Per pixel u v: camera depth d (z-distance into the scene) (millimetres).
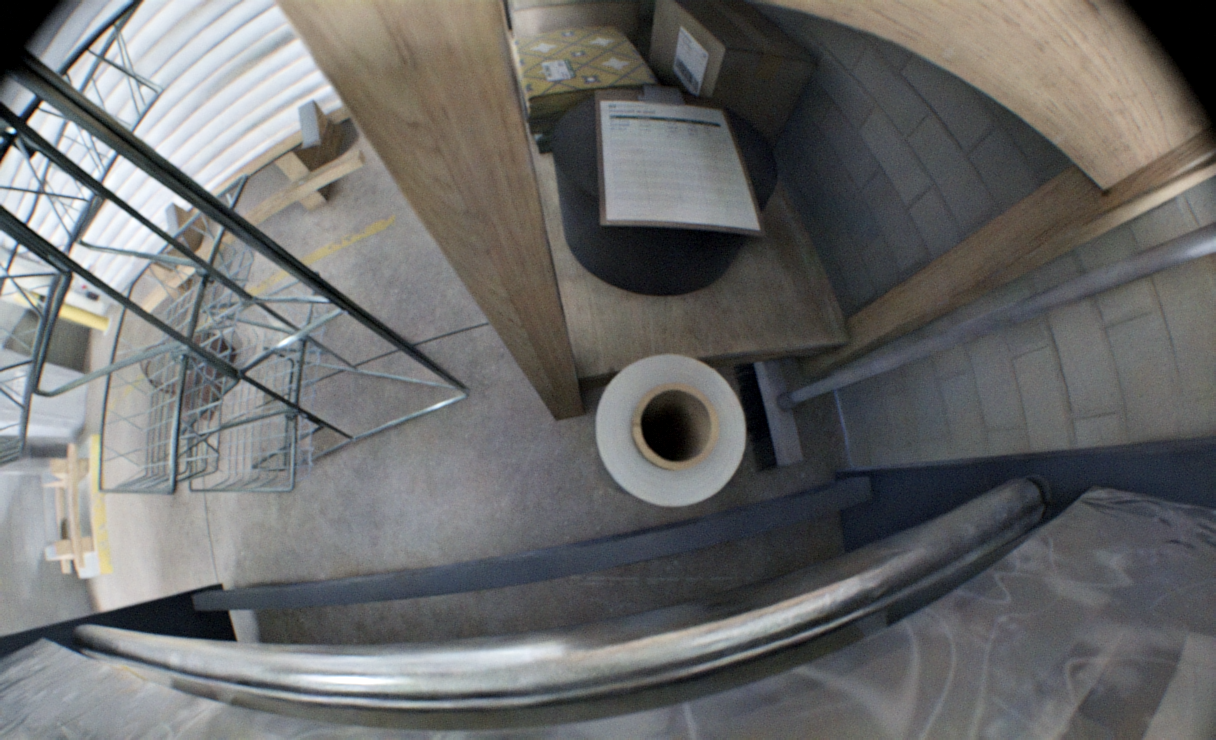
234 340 751
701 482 218
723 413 219
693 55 380
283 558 724
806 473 726
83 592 683
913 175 316
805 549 719
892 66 223
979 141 182
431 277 749
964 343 353
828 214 551
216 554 725
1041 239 145
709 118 354
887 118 297
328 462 733
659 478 218
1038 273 193
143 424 746
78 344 707
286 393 741
